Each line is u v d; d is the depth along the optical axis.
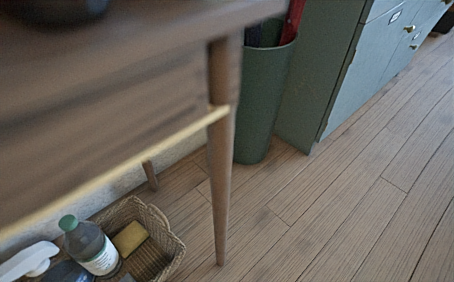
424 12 1.033
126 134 0.230
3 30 0.154
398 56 1.171
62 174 0.206
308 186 0.978
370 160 1.075
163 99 0.237
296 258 0.794
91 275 0.692
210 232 0.843
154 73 0.216
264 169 1.026
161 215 0.698
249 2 0.213
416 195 0.962
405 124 1.241
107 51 0.153
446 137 1.185
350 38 0.716
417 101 1.372
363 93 1.074
